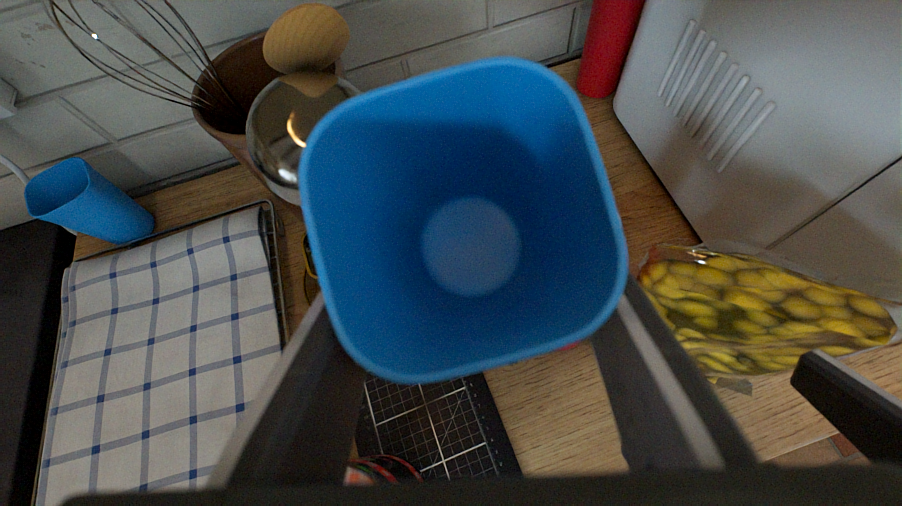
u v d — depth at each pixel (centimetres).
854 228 25.6
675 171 40.7
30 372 42.6
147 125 45.8
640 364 7.0
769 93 27.9
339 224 9.7
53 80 38.7
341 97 22.5
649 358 6.8
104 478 34.4
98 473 34.6
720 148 33.9
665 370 6.5
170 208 50.4
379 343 9.1
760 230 32.7
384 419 36.7
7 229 51.6
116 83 40.8
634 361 7.3
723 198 35.4
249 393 36.5
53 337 46.1
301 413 6.7
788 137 27.5
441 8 44.7
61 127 42.9
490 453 34.6
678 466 5.8
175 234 45.0
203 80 35.7
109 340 40.0
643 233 42.6
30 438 40.6
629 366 7.6
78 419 36.8
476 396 36.8
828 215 27.0
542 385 36.9
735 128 31.6
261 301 40.5
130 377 38.3
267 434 6.2
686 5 32.4
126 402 37.2
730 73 30.0
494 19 47.9
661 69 37.8
